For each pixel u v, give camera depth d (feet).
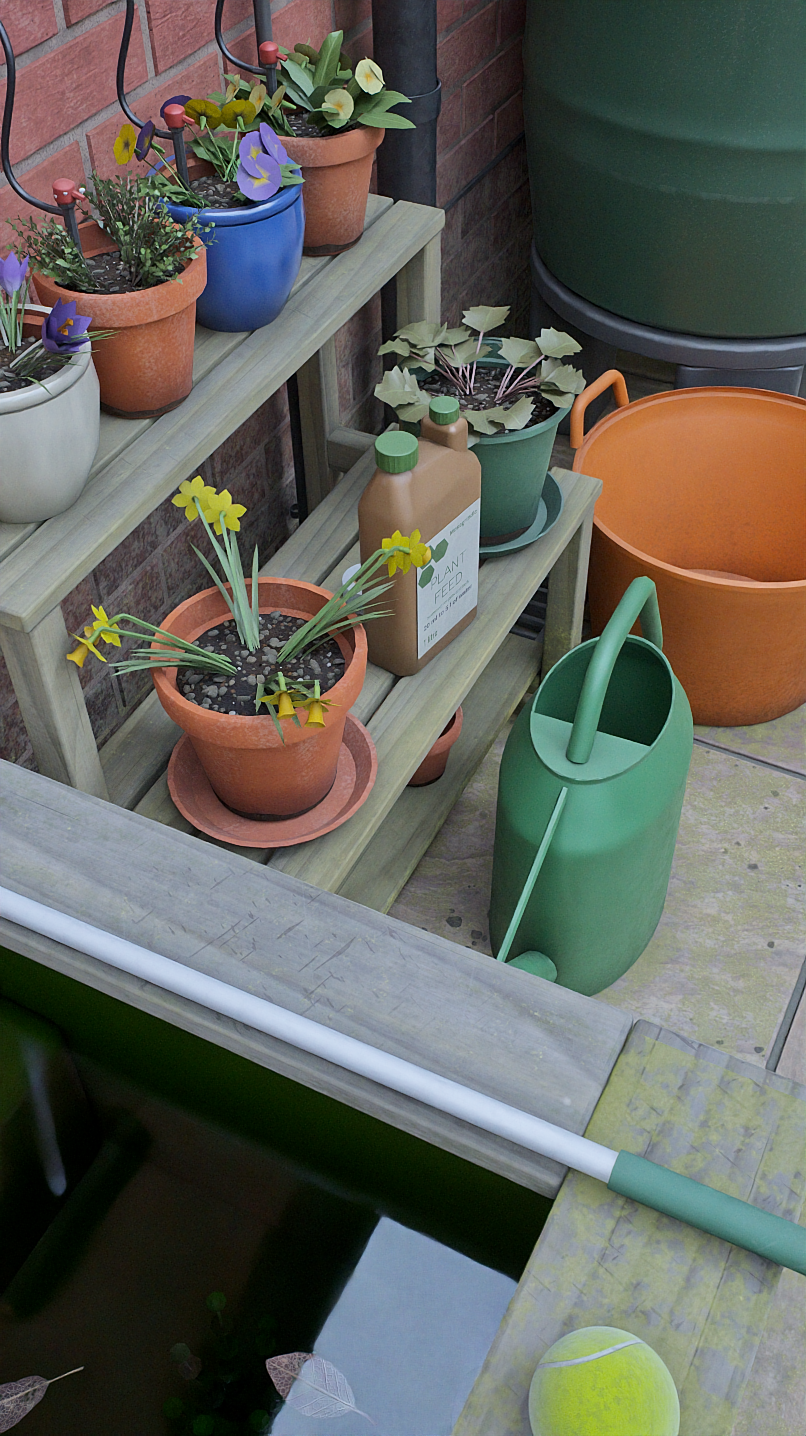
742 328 5.572
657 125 5.040
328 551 4.538
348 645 3.580
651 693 4.798
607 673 4.025
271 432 5.242
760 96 4.849
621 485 5.827
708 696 5.421
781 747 5.504
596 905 4.323
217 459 4.941
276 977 2.646
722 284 5.421
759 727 5.588
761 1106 2.443
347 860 3.644
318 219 4.058
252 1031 2.564
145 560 4.743
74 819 2.930
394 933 2.714
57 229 3.201
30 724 3.376
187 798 3.735
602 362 6.857
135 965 2.607
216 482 4.989
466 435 3.805
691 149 5.039
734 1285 2.224
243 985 2.635
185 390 3.598
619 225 5.423
